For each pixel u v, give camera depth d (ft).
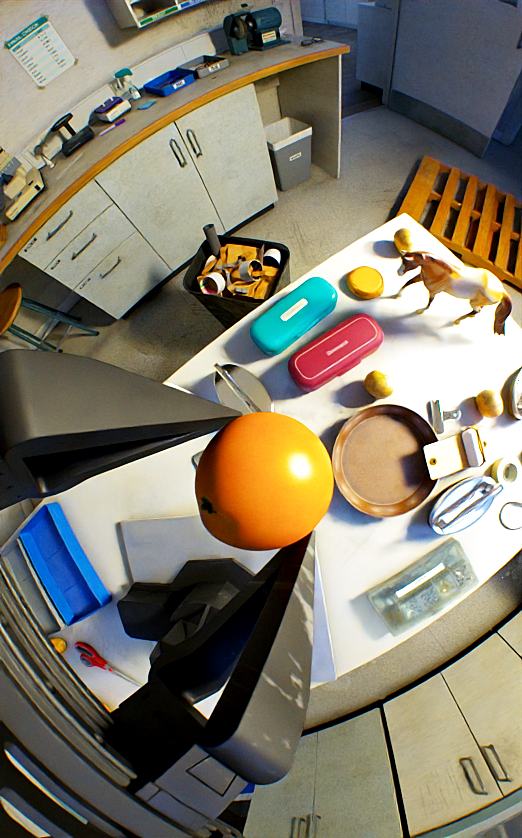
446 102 3.640
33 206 2.381
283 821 1.640
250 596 0.260
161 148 2.580
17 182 2.132
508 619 3.245
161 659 0.219
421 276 1.168
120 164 2.463
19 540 1.622
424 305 1.416
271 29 1.874
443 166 4.165
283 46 2.123
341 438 1.372
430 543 1.273
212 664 0.211
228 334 1.595
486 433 1.281
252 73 2.054
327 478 0.285
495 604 3.433
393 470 1.342
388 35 3.026
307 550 0.287
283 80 3.258
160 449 0.294
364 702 3.581
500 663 2.492
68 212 2.569
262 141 3.230
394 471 1.340
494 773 1.105
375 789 1.717
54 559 1.642
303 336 1.517
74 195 2.432
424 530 1.288
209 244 3.169
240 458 0.258
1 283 3.763
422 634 3.623
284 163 4.273
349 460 1.385
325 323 1.504
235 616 0.243
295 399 1.485
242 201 4.210
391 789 1.615
